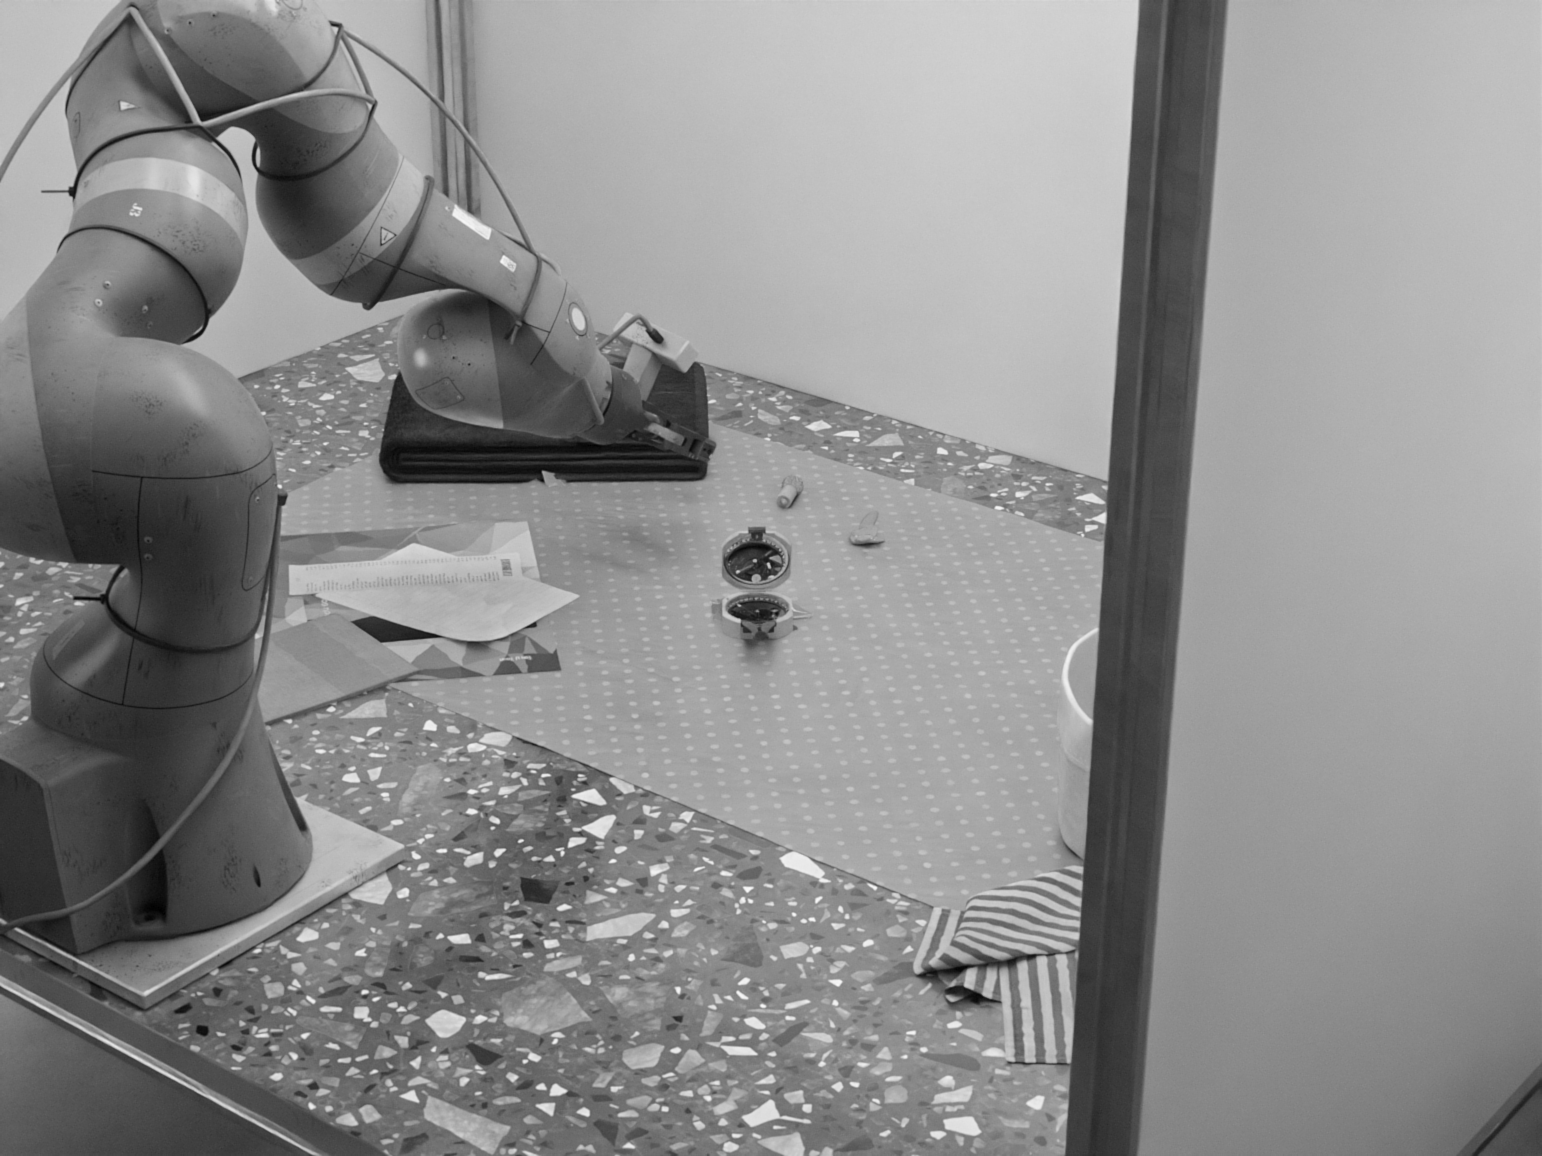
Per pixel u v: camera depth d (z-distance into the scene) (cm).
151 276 217.6
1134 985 149.2
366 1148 198.5
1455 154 150.2
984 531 290.1
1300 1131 171.9
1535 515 175.0
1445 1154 195.5
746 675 261.2
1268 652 148.7
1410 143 145.3
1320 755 158.2
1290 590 148.8
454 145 339.7
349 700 256.9
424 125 340.2
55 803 212.2
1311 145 136.4
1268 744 152.0
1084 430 301.7
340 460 306.0
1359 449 150.9
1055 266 296.7
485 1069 206.1
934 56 297.0
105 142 224.6
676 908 225.8
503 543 286.6
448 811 239.2
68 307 213.1
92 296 214.3
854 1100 203.0
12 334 211.8
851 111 306.2
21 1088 282.8
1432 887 178.6
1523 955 197.2
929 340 310.4
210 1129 277.0
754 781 243.9
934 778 244.5
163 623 212.2
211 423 207.6
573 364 254.2
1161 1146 155.5
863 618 271.7
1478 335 159.7
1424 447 157.9
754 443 310.7
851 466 305.2
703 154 321.3
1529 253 162.4
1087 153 289.4
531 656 264.5
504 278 249.5
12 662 263.2
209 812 218.7
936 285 307.2
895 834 236.1
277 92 233.0
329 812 236.1
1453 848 179.7
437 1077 205.2
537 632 268.9
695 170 322.9
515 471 300.5
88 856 215.5
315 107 235.1
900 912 225.4
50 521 207.3
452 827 236.8
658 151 325.3
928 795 241.8
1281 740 153.2
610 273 336.7
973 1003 214.0
